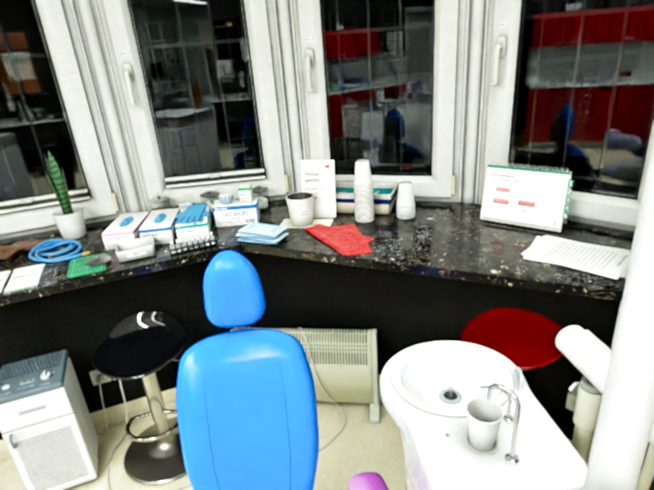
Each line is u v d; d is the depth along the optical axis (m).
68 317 2.192
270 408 1.260
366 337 2.304
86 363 2.301
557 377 1.986
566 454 0.897
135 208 2.302
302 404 1.257
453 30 1.873
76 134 2.095
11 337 2.127
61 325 2.192
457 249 1.709
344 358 2.293
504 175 1.855
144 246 1.891
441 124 2.031
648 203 0.508
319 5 2.007
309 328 2.486
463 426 0.977
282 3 2.031
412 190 1.993
